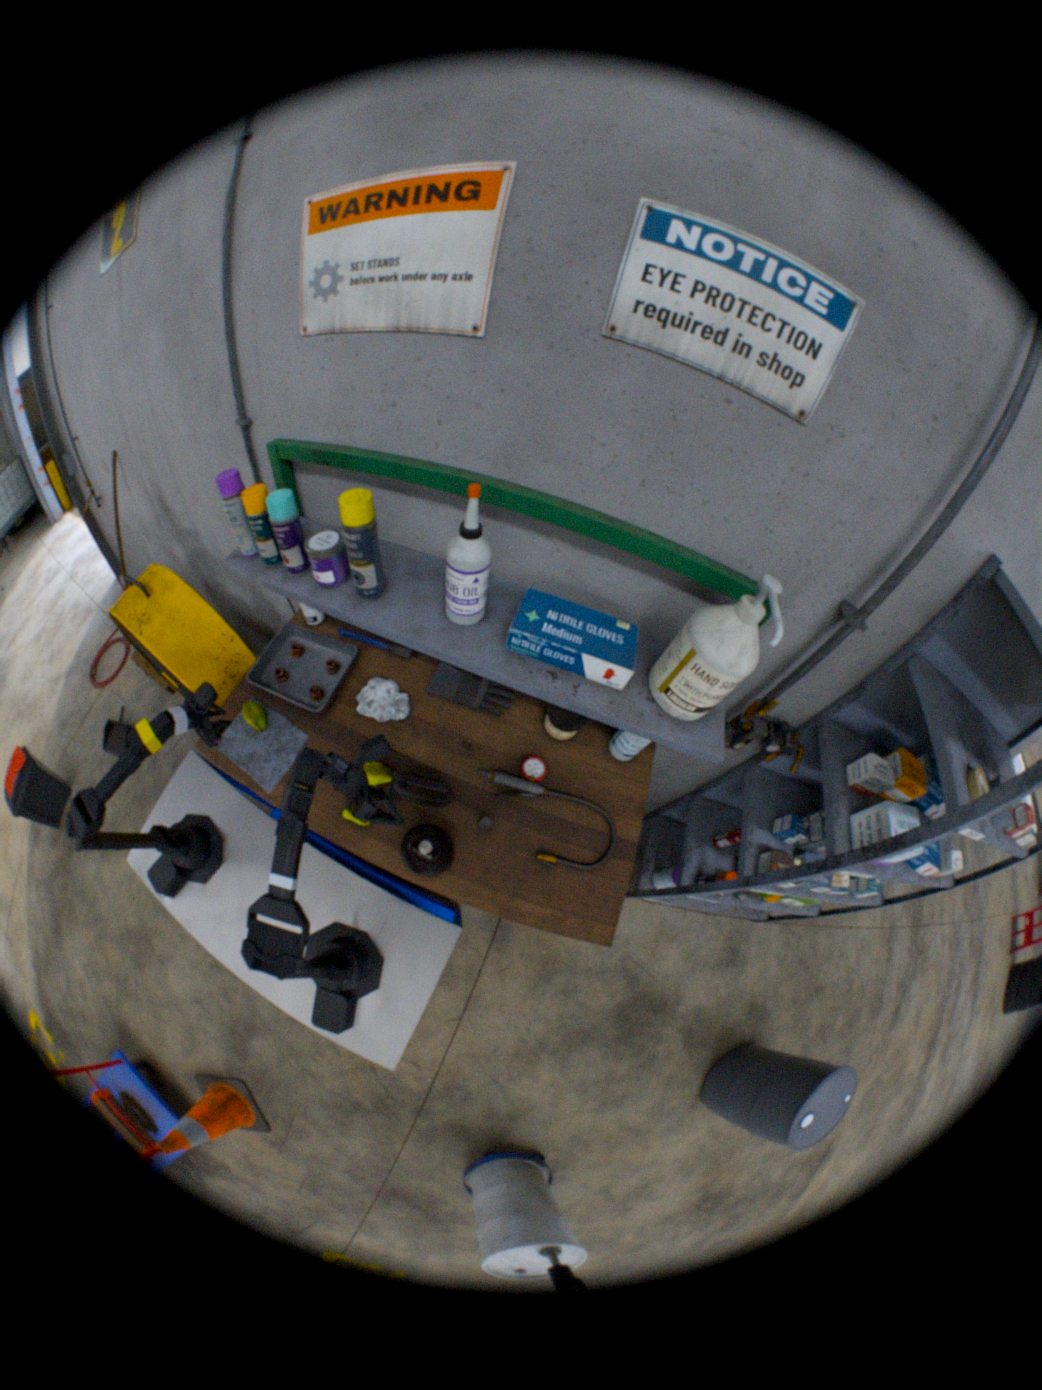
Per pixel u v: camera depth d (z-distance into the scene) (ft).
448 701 3.432
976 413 0.567
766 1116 1.626
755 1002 4.086
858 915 5.080
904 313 0.490
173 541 4.285
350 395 1.941
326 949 1.978
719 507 1.878
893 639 1.912
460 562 1.939
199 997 2.676
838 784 2.320
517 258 1.079
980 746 1.429
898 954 4.306
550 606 2.315
